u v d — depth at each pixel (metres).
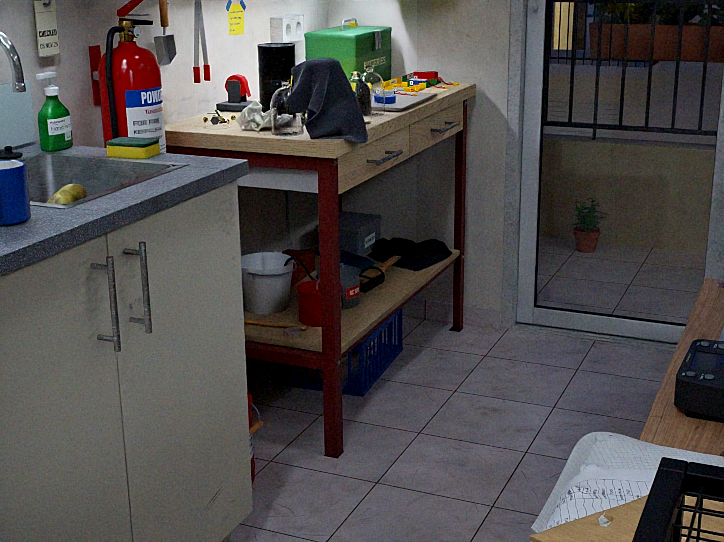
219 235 2.173
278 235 3.553
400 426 3.044
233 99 3.036
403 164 3.756
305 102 2.631
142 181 2.011
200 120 2.897
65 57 2.473
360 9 3.657
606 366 3.443
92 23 2.549
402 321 3.858
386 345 3.608
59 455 1.776
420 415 3.111
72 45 2.491
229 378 2.278
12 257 1.582
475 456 2.866
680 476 0.393
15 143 2.341
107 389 1.879
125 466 1.957
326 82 2.595
